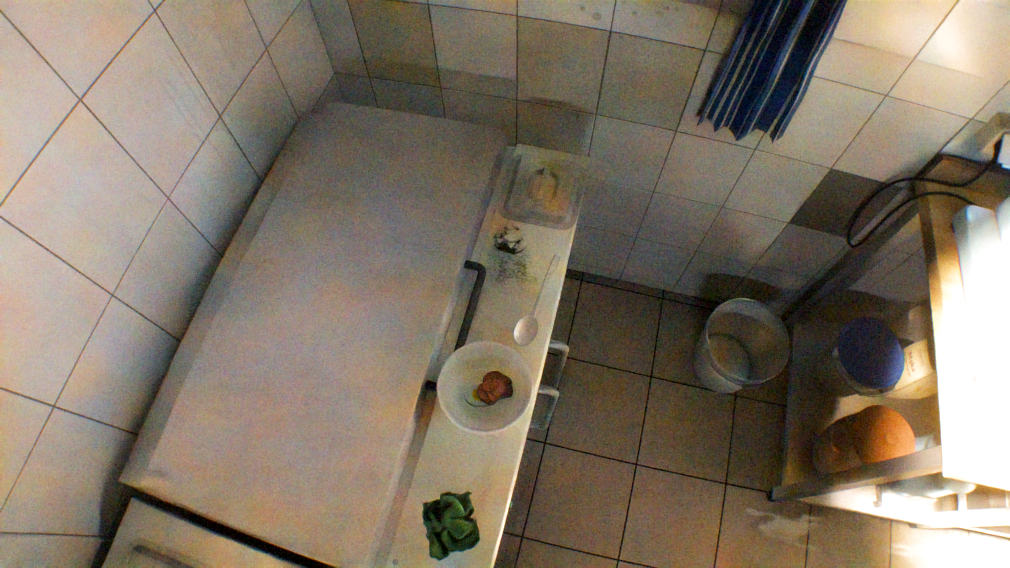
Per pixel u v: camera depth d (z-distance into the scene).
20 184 0.605
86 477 0.805
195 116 0.904
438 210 1.020
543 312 0.975
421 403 0.898
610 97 1.211
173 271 0.943
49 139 0.632
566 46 1.114
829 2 0.825
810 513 1.581
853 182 1.211
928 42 0.844
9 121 0.572
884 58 0.903
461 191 1.038
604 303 1.929
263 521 0.777
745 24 0.910
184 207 0.935
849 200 1.269
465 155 1.078
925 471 0.934
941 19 0.800
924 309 1.582
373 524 0.776
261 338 0.912
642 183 1.455
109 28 0.676
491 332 0.961
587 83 1.192
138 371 0.897
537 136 1.399
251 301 0.944
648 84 1.145
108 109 0.715
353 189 1.047
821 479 1.303
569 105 1.269
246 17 0.963
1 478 0.647
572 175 1.093
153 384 0.943
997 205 1.053
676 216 1.542
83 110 0.672
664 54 1.062
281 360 0.894
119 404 0.861
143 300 0.879
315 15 1.201
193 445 0.829
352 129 1.118
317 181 1.059
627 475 1.663
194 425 0.844
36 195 0.632
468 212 1.016
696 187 1.405
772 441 1.691
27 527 0.699
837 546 1.529
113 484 0.872
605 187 1.514
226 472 0.810
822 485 1.289
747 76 1.028
